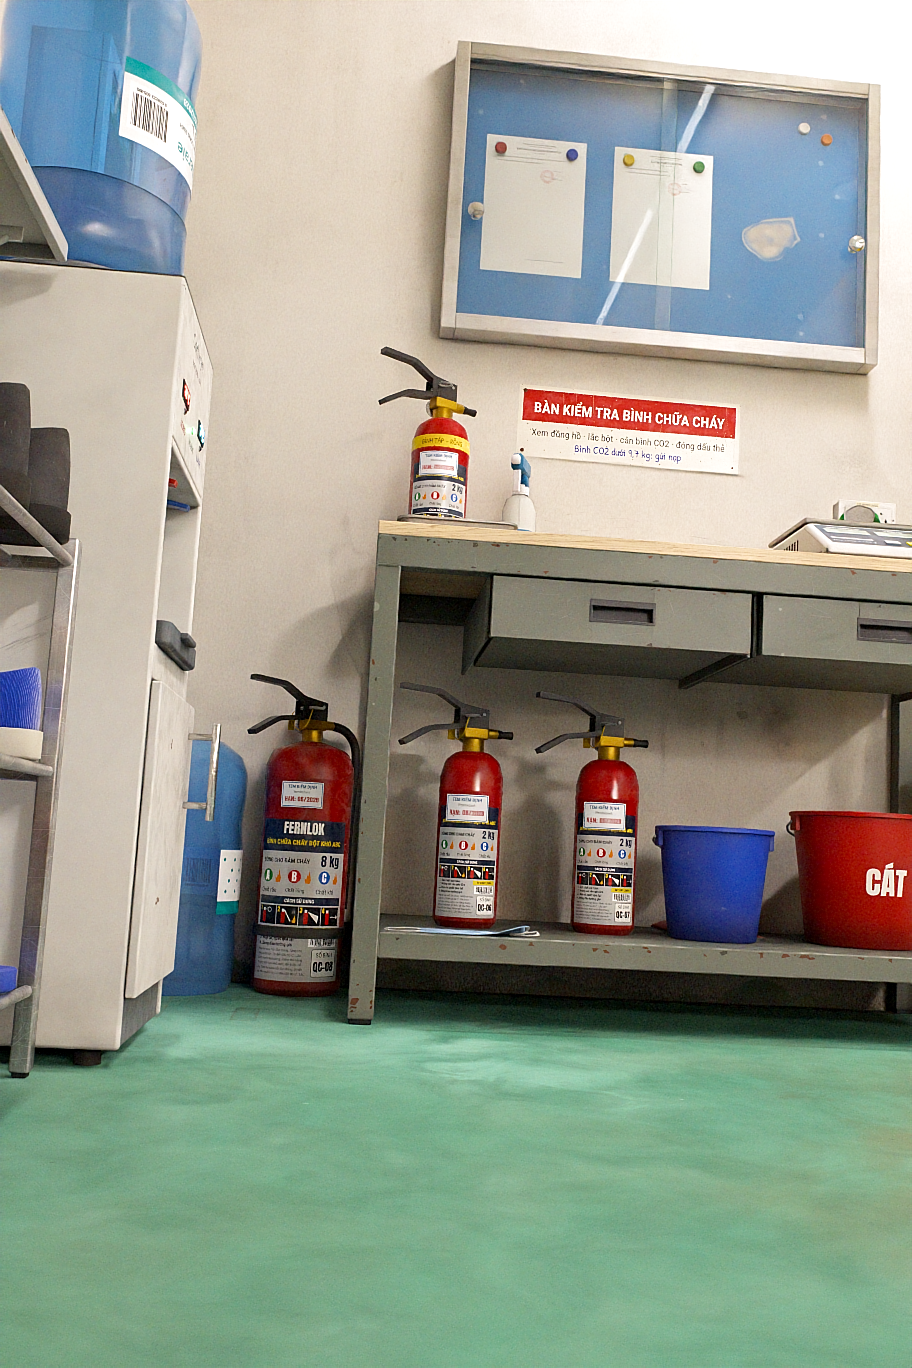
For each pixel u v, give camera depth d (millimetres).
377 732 1913
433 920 2234
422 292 2530
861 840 2093
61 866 1438
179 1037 1659
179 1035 1675
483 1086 1435
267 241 2515
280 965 2144
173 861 1661
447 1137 1174
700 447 2536
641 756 2452
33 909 1355
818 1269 849
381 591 1940
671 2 2655
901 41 2690
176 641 1564
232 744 2387
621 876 2096
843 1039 1992
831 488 2553
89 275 1526
